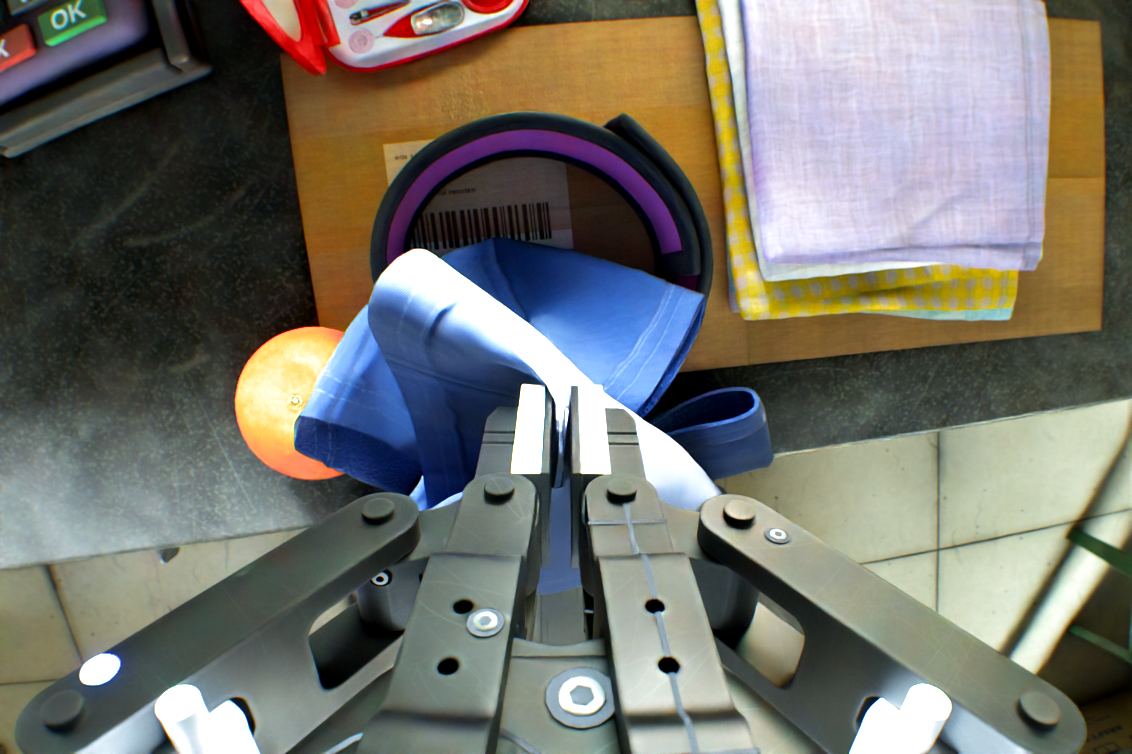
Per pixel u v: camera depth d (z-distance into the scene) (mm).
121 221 277
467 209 285
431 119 276
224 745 76
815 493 1333
